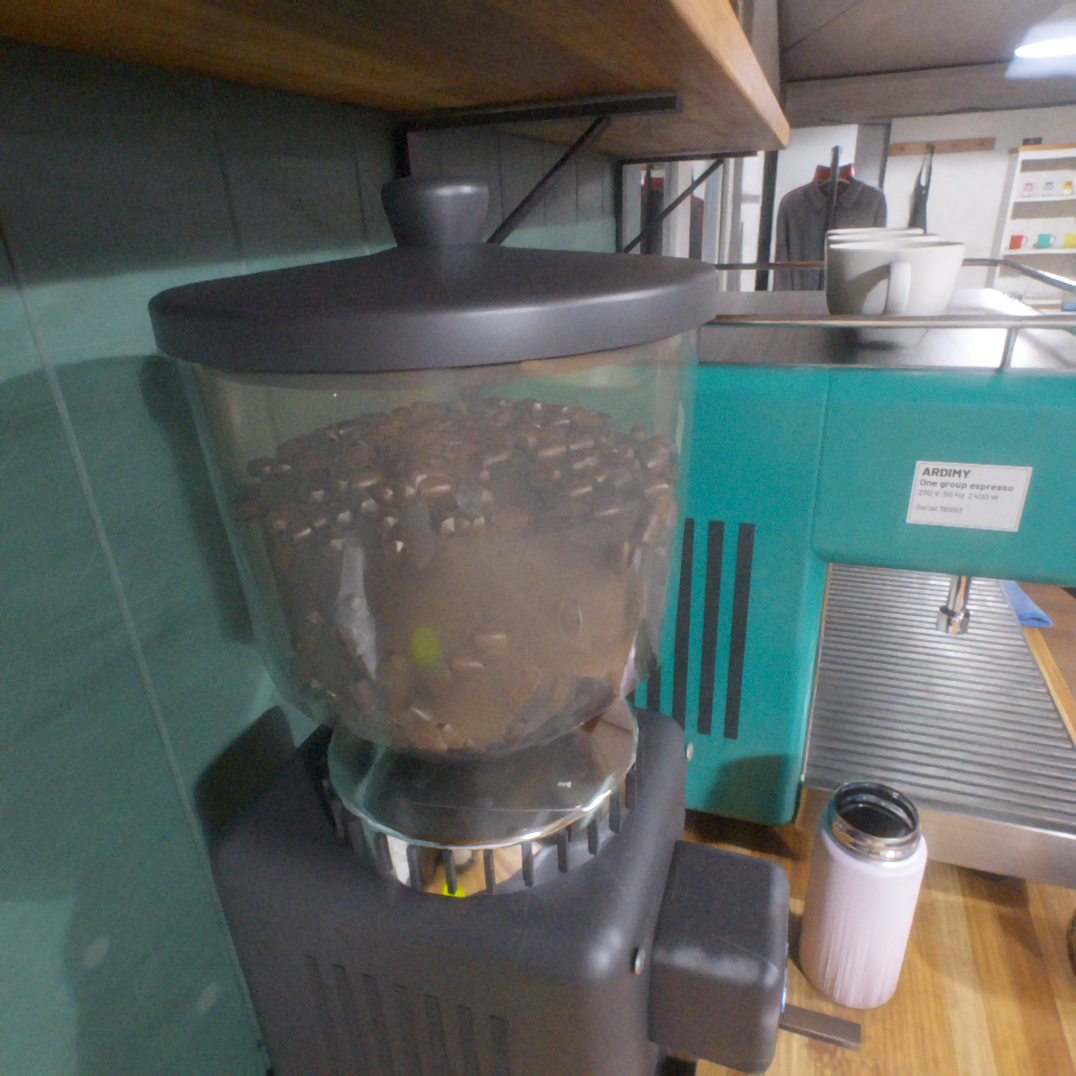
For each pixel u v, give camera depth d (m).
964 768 0.577
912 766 0.581
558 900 0.231
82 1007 0.295
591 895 0.233
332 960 0.258
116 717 0.297
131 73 0.275
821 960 0.495
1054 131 5.128
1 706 0.252
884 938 0.465
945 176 5.430
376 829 0.235
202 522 0.331
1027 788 0.555
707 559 0.514
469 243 0.201
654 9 0.231
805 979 0.515
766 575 0.505
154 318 0.178
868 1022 0.486
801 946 0.519
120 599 0.295
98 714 0.289
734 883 0.279
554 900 0.232
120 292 0.280
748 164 3.846
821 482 0.467
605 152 0.848
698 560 0.517
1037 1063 0.459
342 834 0.254
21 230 0.243
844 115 5.512
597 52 0.292
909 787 0.561
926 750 0.597
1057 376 0.416
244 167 0.334
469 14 0.226
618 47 0.284
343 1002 0.266
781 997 0.253
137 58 0.264
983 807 0.541
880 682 0.683
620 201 0.940
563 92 0.389
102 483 0.281
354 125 0.408
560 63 0.310
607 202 0.906
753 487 0.483
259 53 0.266
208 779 0.350
